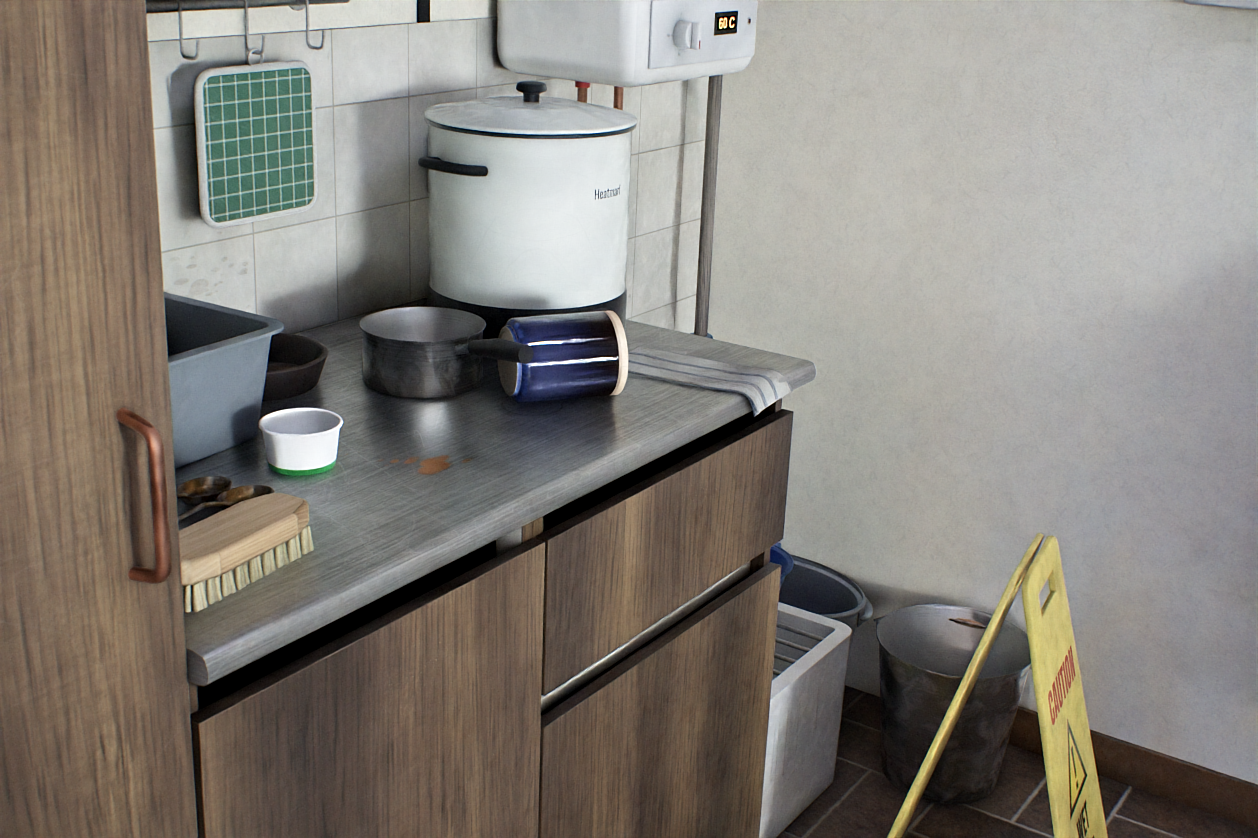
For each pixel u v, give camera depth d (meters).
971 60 2.567
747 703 2.139
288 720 1.335
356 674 1.399
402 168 2.169
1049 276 2.586
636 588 1.802
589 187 1.928
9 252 1.001
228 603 1.297
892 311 2.769
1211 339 2.460
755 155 2.847
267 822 1.341
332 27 2.013
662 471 1.825
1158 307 2.495
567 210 1.921
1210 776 2.637
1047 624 2.166
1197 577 2.573
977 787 2.645
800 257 2.848
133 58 1.049
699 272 2.785
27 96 0.987
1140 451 2.573
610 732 1.826
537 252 1.928
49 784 1.127
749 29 2.356
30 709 1.097
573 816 1.795
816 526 2.979
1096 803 2.351
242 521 1.343
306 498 1.522
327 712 1.377
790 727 2.467
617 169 1.960
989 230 2.625
